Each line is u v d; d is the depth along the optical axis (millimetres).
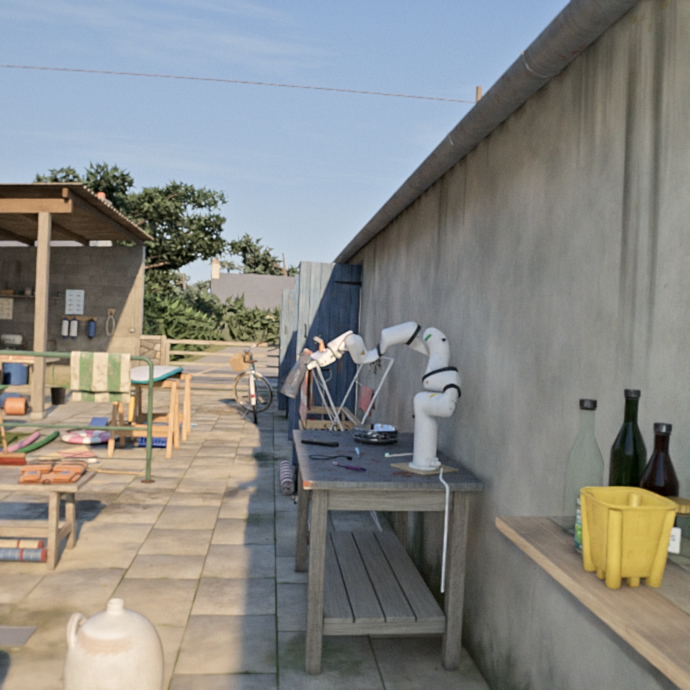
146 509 4450
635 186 1514
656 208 1426
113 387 5149
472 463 2661
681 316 1323
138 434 6247
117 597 2978
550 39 1468
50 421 8107
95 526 4013
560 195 1926
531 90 1723
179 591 3089
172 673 2347
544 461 1966
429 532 3305
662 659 778
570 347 1826
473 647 2534
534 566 2000
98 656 1847
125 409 9600
